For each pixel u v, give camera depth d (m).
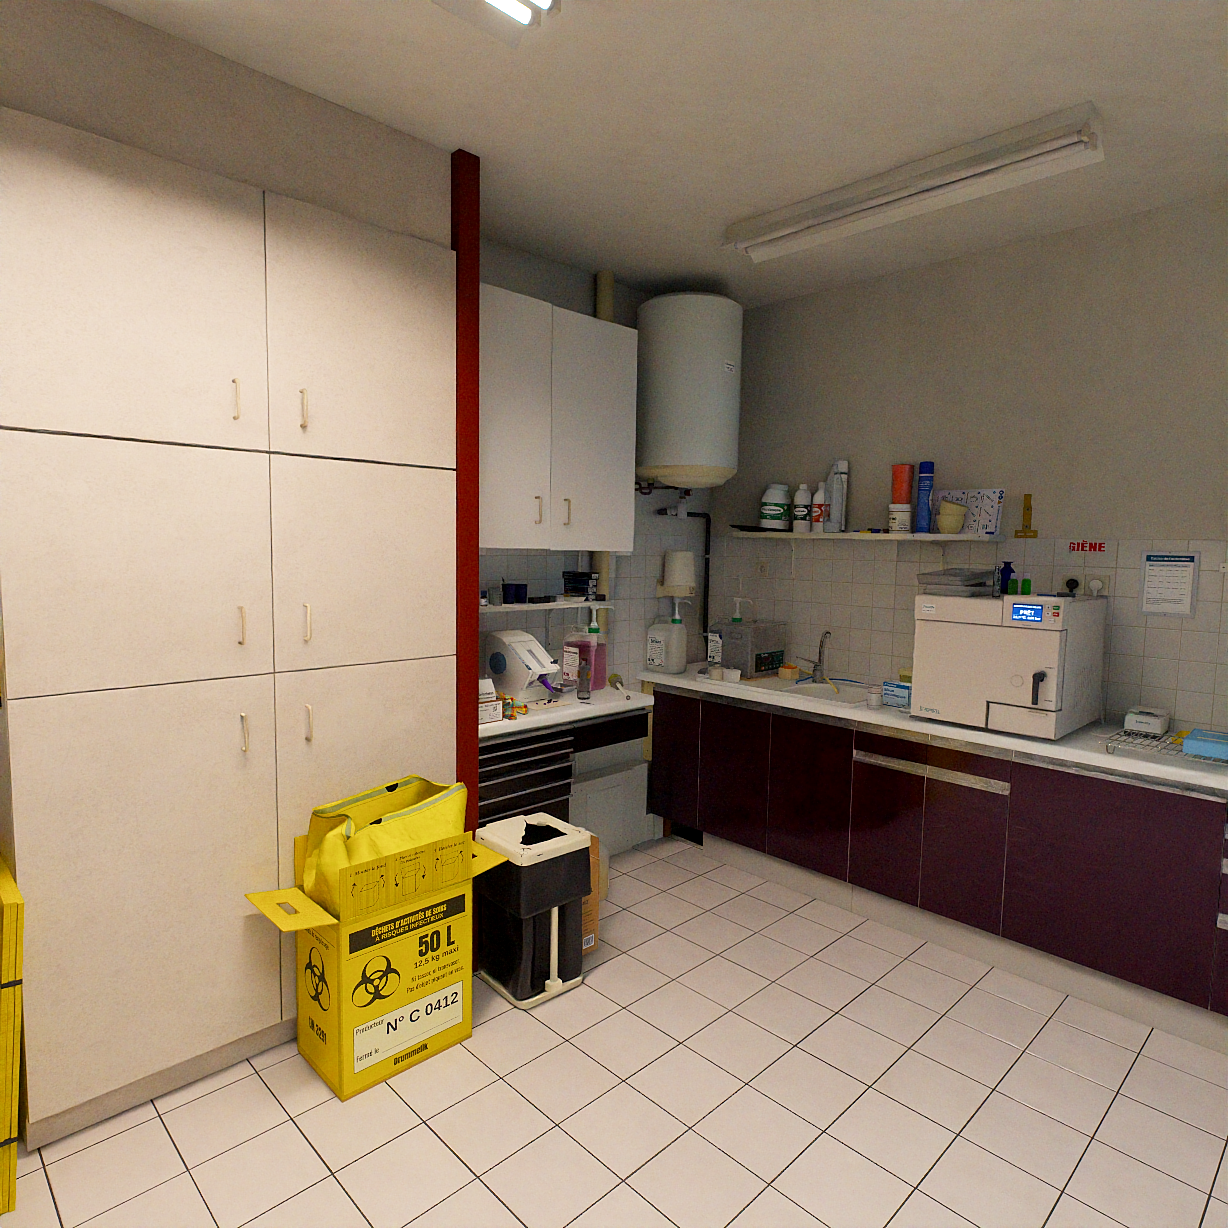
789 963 2.839
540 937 2.591
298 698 2.242
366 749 2.403
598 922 2.911
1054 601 2.562
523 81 2.097
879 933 3.073
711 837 3.763
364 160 2.289
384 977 2.155
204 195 1.976
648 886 3.459
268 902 2.121
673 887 3.456
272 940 2.242
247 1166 1.878
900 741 3.004
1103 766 2.499
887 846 3.064
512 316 2.888
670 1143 1.976
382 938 2.142
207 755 2.081
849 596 3.721
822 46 1.928
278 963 2.259
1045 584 3.105
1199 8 1.770
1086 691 2.804
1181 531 2.786
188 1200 1.779
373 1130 2.000
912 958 2.889
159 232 1.913
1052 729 2.585
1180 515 2.785
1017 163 2.354
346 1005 2.081
